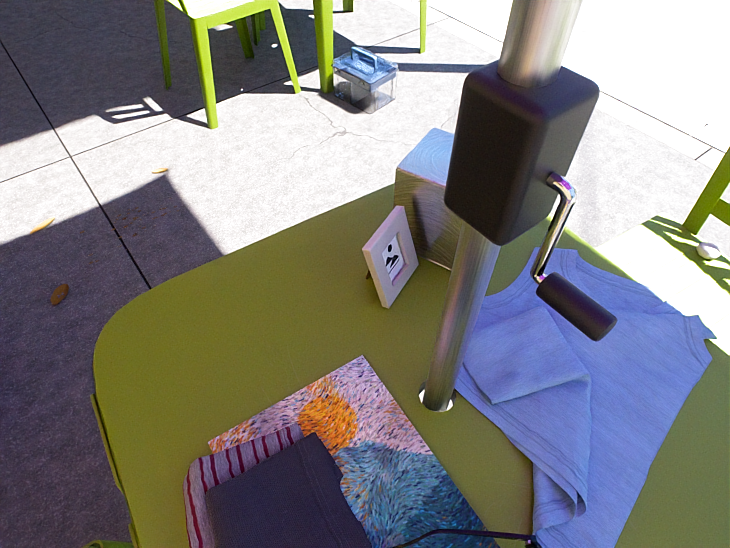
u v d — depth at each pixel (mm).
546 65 238
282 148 2028
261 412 548
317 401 557
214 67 2460
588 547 463
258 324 628
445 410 579
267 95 2292
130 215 1771
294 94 2297
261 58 2520
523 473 509
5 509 1138
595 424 541
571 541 467
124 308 645
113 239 1694
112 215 1771
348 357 597
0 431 1257
